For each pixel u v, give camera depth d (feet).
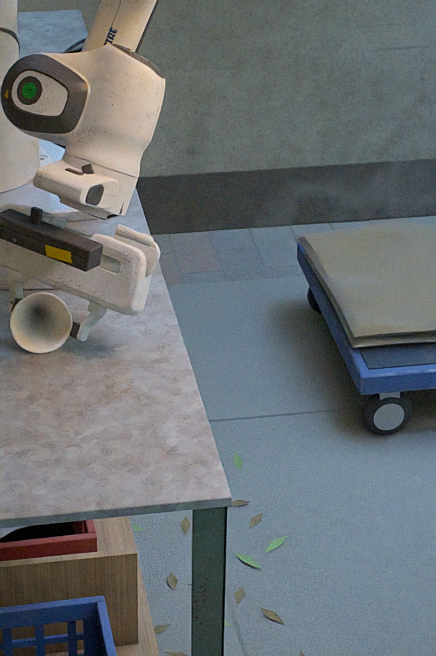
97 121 5.805
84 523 7.630
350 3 11.979
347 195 12.813
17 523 5.120
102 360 5.919
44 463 5.361
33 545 7.415
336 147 12.575
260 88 12.202
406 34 12.189
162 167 12.394
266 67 12.122
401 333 10.164
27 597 7.257
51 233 5.728
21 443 5.458
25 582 7.211
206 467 5.358
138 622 7.647
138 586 7.871
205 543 5.317
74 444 5.458
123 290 5.844
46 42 8.656
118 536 8.203
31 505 5.164
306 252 10.977
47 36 8.732
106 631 6.911
